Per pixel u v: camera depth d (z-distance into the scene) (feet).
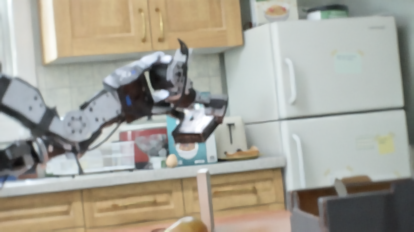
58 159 13.187
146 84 6.424
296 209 6.556
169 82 6.448
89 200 12.542
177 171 12.837
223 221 9.359
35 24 14.422
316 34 13.589
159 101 6.529
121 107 6.353
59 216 12.429
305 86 13.492
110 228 12.614
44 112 6.132
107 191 12.627
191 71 15.157
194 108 6.761
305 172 13.241
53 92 14.434
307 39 13.539
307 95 13.495
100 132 7.591
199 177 8.175
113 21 13.729
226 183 13.173
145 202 12.636
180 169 12.851
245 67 14.463
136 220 12.733
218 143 13.849
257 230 8.132
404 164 13.945
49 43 13.794
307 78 13.508
